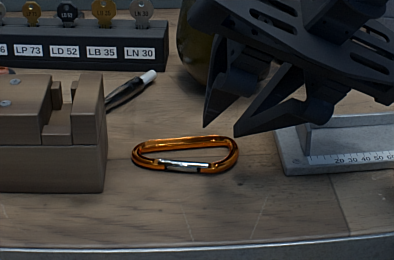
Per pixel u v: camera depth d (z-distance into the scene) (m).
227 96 0.391
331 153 0.465
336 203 0.421
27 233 0.384
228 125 0.517
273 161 0.469
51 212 0.406
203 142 0.482
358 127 0.499
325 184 0.442
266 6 0.355
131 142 0.490
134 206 0.416
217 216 0.408
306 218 0.407
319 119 0.394
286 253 0.387
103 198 0.423
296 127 0.492
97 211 0.410
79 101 0.419
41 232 0.386
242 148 0.485
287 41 0.345
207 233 0.392
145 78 0.570
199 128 0.512
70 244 0.377
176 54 0.643
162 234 0.390
